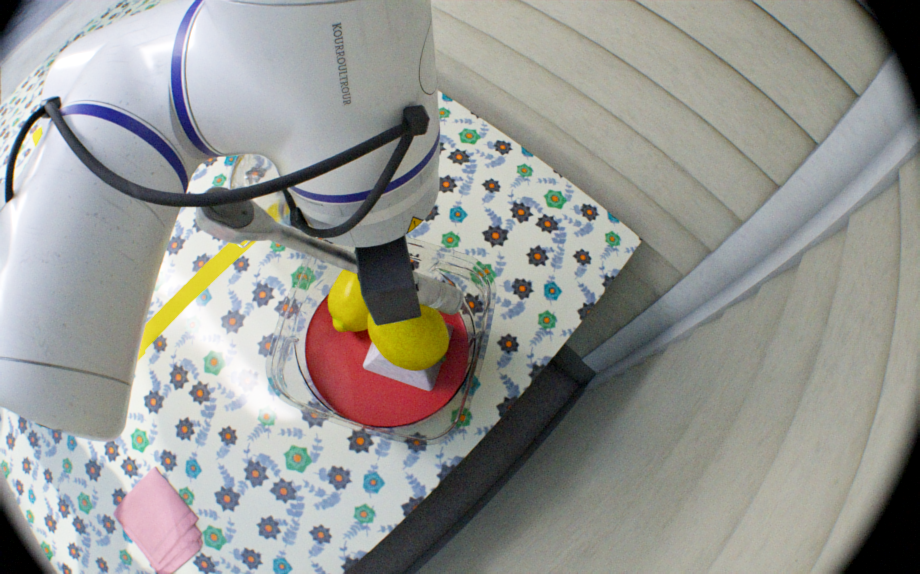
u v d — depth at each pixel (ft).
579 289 2.468
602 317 3.838
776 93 1.430
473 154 2.803
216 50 0.540
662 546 1.061
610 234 2.625
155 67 0.553
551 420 4.969
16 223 0.401
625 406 2.811
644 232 2.731
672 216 2.488
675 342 2.784
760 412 1.159
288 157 0.699
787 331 1.329
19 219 0.404
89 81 0.512
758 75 1.448
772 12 1.179
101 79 0.516
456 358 1.856
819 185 1.495
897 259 0.807
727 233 2.205
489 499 4.139
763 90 1.473
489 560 2.414
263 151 0.706
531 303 2.420
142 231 0.560
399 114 0.663
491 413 2.173
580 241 2.592
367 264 1.002
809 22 1.072
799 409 0.928
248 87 0.569
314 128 0.624
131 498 1.778
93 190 0.478
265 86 0.559
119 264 0.513
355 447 2.067
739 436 1.174
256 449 2.019
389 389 1.788
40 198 0.424
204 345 2.215
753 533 0.737
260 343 2.246
